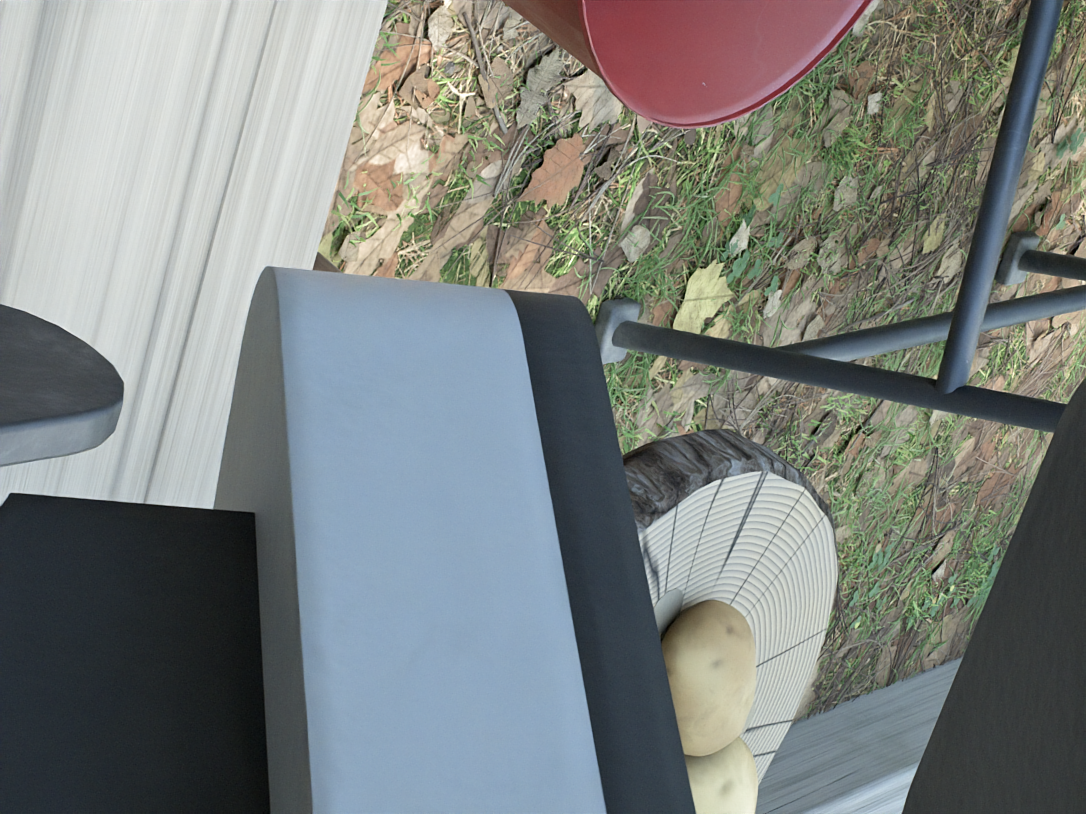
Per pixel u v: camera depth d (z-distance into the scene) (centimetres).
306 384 5.4
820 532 141.0
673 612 133.1
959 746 7.1
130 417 29.4
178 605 5.4
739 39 140.9
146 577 5.5
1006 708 6.8
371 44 29.5
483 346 5.6
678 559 131.1
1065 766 6.4
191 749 5.1
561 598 5.1
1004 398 166.6
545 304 5.8
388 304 5.7
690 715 131.9
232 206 29.1
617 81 133.5
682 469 129.4
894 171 205.5
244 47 28.0
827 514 140.9
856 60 194.0
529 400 5.5
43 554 5.5
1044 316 203.8
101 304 28.3
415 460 5.3
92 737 5.1
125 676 5.3
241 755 5.2
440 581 5.1
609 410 5.6
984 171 216.1
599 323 184.4
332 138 29.8
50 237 27.2
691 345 180.7
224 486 6.3
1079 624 6.4
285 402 5.4
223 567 5.6
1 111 25.9
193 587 5.5
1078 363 247.7
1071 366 247.2
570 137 172.6
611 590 5.1
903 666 250.0
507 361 5.6
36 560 5.5
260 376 5.8
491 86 163.8
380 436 5.3
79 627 5.3
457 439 5.4
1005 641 6.9
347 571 5.0
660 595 131.4
